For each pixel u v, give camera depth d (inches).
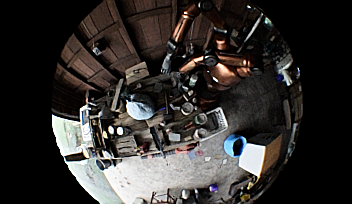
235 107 69.41
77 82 41.10
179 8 26.44
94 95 49.16
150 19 30.58
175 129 38.40
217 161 59.72
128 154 34.98
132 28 31.89
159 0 20.51
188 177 56.86
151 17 29.55
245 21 31.52
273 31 26.48
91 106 34.52
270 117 66.96
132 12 22.58
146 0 18.53
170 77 43.51
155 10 24.99
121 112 38.52
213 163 59.43
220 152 61.44
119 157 33.78
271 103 70.65
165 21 34.40
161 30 39.84
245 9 20.18
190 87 42.48
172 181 55.88
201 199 49.42
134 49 43.11
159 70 68.31
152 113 36.61
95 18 12.91
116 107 32.63
